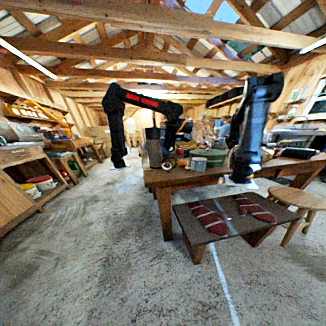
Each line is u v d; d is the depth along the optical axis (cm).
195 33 117.5
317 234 78.3
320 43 135.1
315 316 44.8
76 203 125.2
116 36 216.0
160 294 52.6
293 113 202.9
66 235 85.7
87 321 45.9
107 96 38.4
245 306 48.1
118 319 46.1
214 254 68.5
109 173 215.2
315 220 89.9
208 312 46.9
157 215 102.3
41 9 89.4
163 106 40.7
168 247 73.8
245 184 35.3
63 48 137.0
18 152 100.9
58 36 166.2
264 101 30.7
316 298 49.5
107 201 126.6
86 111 406.9
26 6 87.0
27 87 186.7
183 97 352.8
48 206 122.0
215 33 120.4
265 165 54.3
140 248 73.9
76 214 107.9
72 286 56.7
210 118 350.4
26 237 85.4
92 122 460.0
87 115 413.9
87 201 128.1
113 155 51.7
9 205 87.1
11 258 71.0
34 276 61.4
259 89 30.5
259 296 50.7
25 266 66.3
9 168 138.2
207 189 143.1
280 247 70.9
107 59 152.9
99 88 250.9
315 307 47.0
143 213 105.5
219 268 61.5
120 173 212.7
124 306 49.5
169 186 50.0
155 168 54.6
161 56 160.5
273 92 29.4
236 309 47.4
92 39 206.7
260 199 65.1
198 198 125.1
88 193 145.4
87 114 412.3
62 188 144.6
